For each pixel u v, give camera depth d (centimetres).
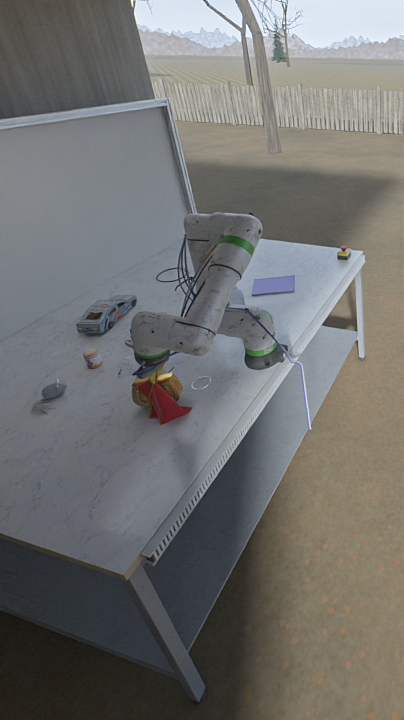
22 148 179.2
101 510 114.5
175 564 161.0
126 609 147.8
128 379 160.0
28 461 127.7
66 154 197.8
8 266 179.2
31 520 111.8
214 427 140.2
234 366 167.5
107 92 230.6
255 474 195.7
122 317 196.9
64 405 147.9
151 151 246.2
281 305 208.2
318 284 227.6
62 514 113.3
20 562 160.8
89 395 152.4
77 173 204.1
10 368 164.6
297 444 211.0
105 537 108.2
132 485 121.2
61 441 134.4
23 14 186.9
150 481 122.4
